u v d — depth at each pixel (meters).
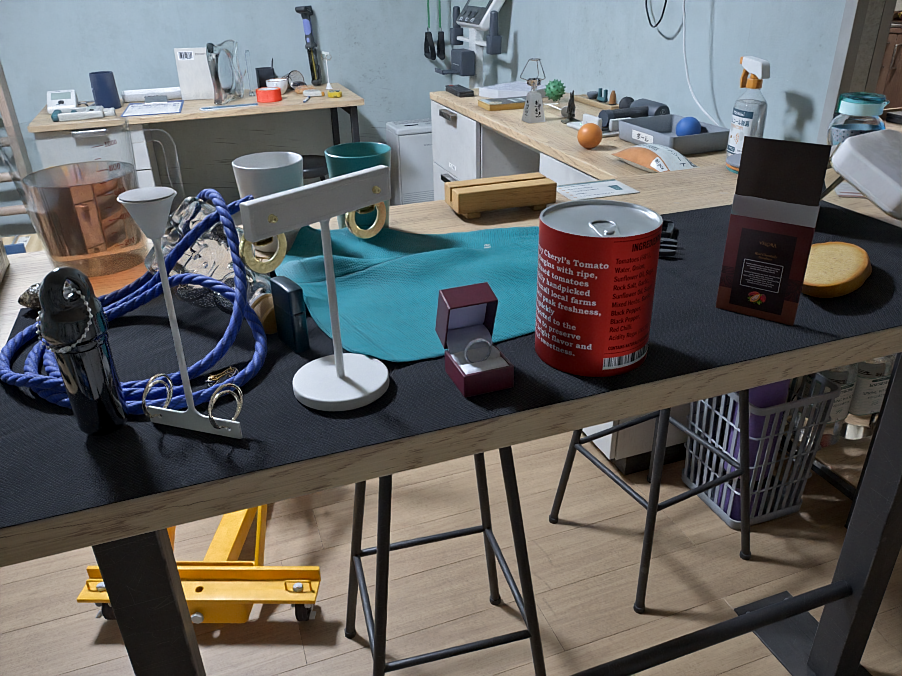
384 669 1.127
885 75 3.609
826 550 1.661
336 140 3.593
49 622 1.526
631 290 0.505
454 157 2.571
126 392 0.512
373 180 0.487
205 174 3.504
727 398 1.910
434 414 0.495
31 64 3.070
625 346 0.526
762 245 0.590
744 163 0.574
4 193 3.244
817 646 1.350
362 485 1.250
